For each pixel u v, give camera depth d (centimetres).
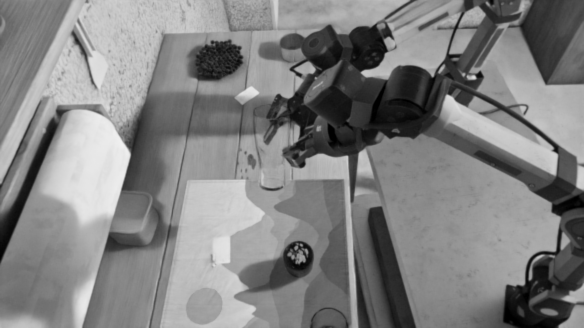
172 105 128.8
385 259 154.5
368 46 85.8
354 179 165.0
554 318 82.5
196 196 110.8
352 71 55.8
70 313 68.2
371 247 168.0
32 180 75.5
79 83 94.6
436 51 248.6
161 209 109.2
